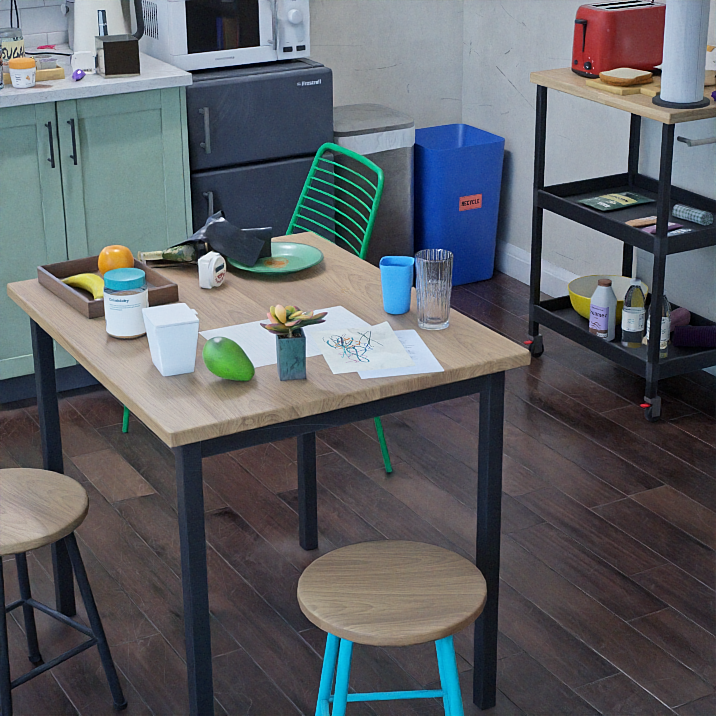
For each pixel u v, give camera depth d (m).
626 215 4.475
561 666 3.220
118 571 3.603
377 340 2.847
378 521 3.820
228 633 3.350
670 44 4.019
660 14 4.384
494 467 2.885
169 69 4.426
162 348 2.673
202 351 2.808
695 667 3.212
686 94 4.044
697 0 3.957
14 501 2.935
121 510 3.886
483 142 5.457
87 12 4.413
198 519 2.600
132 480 4.042
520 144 5.347
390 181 5.153
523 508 3.876
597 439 4.250
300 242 3.405
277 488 3.992
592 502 3.903
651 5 4.394
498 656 3.257
